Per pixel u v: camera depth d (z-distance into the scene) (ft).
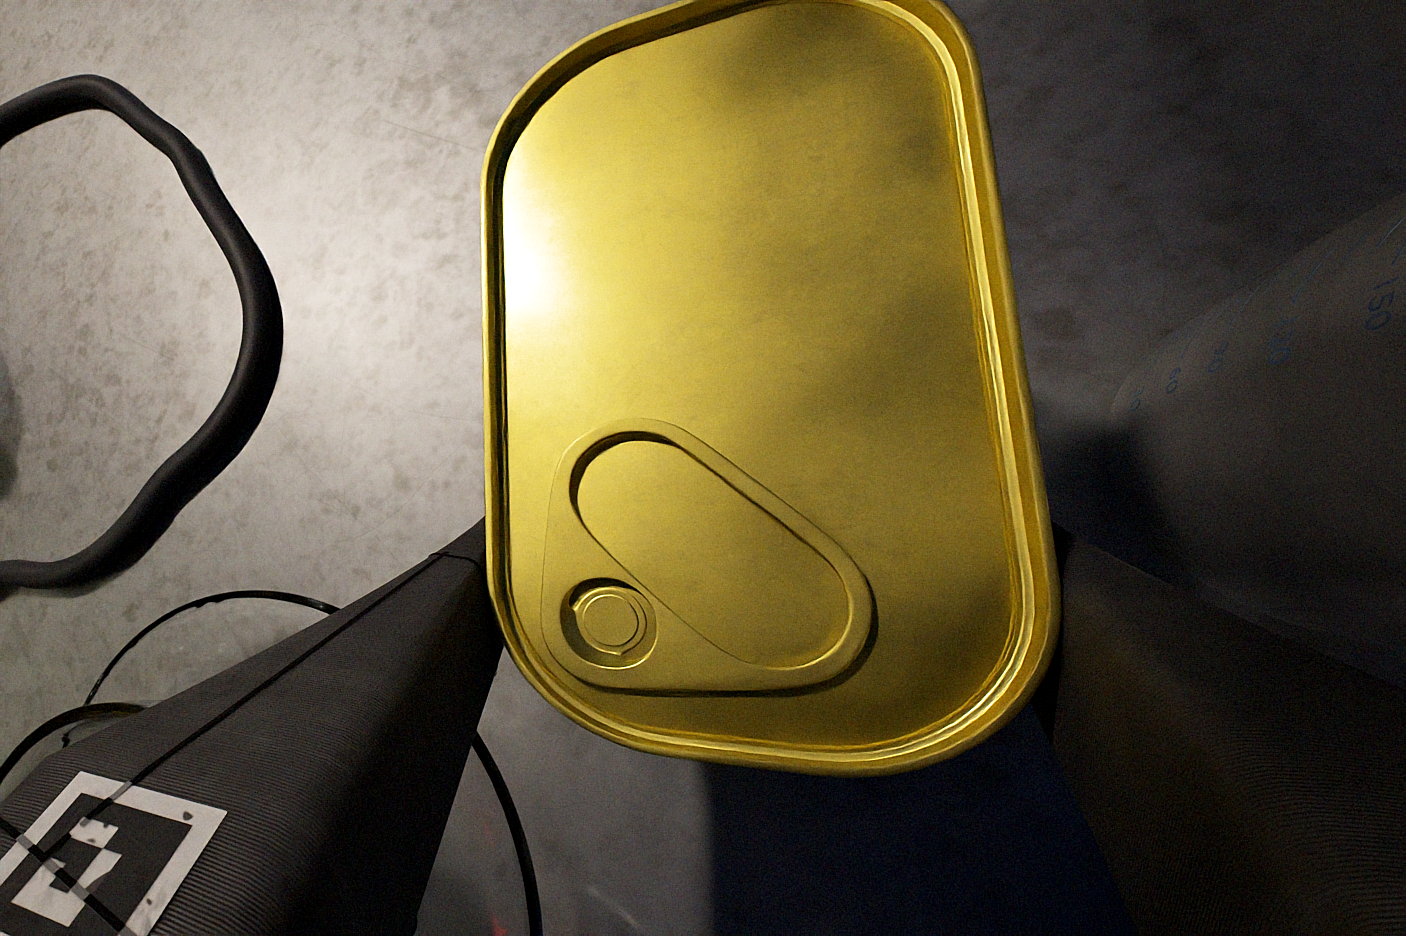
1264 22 0.432
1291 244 0.412
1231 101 0.433
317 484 0.702
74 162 0.970
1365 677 0.182
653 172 0.341
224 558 0.742
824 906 0.464
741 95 0.327
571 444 0.333
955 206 0.282
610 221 0.347
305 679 0.269
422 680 0.272
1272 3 0.432
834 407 0.290
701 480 0.309
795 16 0.321
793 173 0.312
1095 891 0.408
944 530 0.267
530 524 0.342
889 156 0.295
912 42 0.298
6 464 0.936
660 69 0.347
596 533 0.327
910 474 0.275
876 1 0.307
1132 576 0.237
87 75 0.943
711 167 0.328
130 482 0.824
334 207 0.746
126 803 0.224
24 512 0.904
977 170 0.277
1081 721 0.231
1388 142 0.400
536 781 0.561
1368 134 0.404
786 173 0.313
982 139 0.273
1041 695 0.260
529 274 0.362
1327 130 0.412
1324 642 0.382
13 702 0.858
